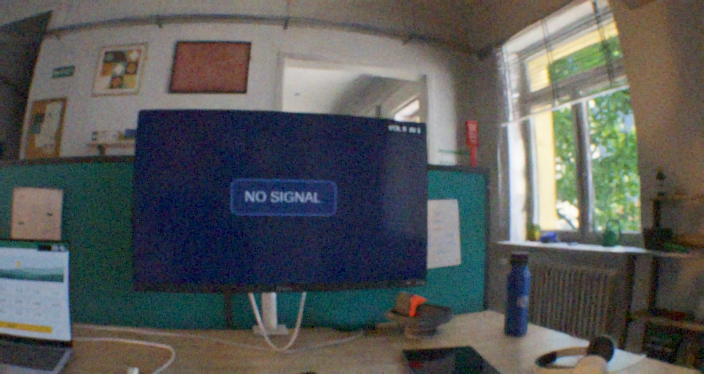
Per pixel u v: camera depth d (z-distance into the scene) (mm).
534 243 3210
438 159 3922
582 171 2916
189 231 691
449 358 760
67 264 658
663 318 1609
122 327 869
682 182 1749
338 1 3645
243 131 725
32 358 489
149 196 668
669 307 1799
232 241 716
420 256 831
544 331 919
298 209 755
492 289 3797
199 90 3220
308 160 763
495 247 3779
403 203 821
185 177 690
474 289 1220
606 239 2433
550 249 2834
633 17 1936
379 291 1123
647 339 1744
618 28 2105
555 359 687
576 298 2513
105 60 2924
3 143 3491
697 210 1631
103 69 2921
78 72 2838
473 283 1219
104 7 2886
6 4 2234
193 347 799
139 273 658
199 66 3225
